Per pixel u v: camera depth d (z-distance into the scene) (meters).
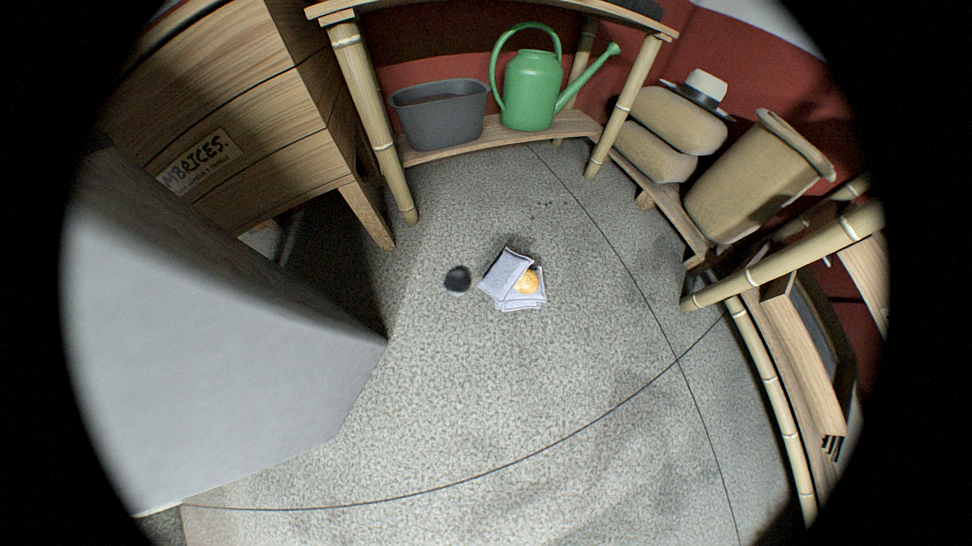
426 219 0.729
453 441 0.442
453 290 0.580
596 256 0.656
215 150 0.199
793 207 0.371
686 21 0.395
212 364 0.129
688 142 0.464
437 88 0.524
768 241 0.462
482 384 0.502
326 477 0.383
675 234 0.704
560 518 0.343
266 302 0.182
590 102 0.786
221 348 0.137
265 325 0.185
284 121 0.235
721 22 0.291
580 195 0.781
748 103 0.384
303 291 0.358
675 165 0.577
